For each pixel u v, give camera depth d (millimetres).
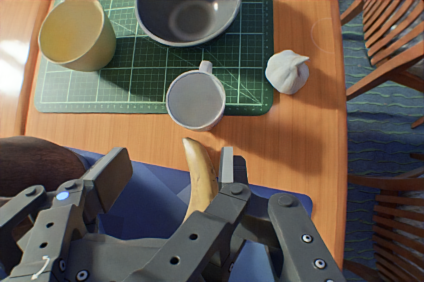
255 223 84
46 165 210
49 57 253
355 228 987
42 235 64
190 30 290
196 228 66
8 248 76
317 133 274
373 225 634
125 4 318
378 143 1011
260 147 280
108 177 115
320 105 277
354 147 1022
